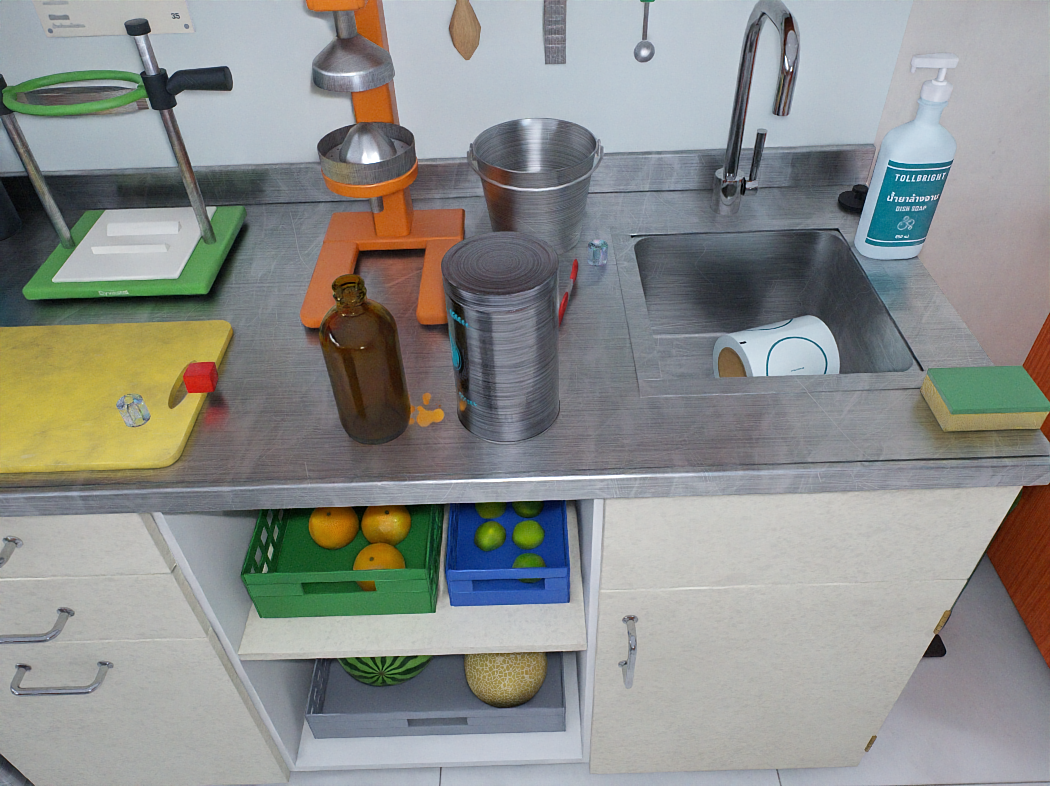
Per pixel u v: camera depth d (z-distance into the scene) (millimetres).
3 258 1120
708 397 866
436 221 1118
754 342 1049
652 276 1168
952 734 1443
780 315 1221
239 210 1157
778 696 1148
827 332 1065
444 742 1347
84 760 1248
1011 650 1563
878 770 1399
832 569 940
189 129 1152
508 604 1125
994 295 1379
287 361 931
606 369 905
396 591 1081
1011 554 1540
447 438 829
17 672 1044
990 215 1273
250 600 1143
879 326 995
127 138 1159
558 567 1070
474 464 800
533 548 1182
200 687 1101
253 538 1095
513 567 1137
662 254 1143
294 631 1109
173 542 915
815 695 1148
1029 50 1100
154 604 964
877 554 922
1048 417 1417
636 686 1121
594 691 1131
